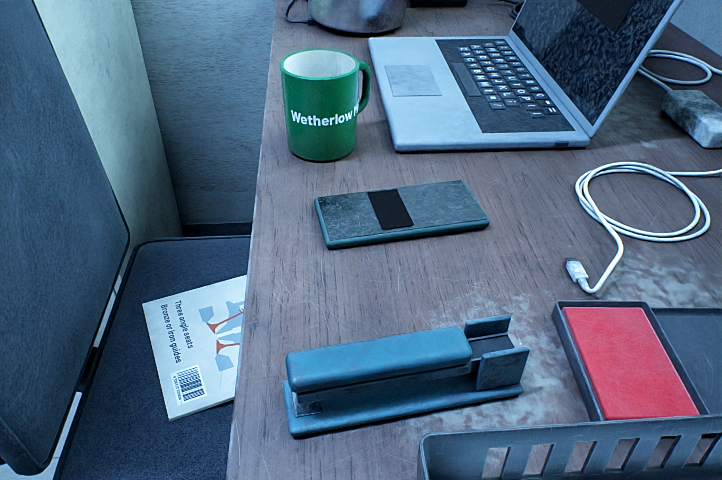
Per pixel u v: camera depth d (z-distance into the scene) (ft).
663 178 1.985
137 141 3.960
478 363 1.228
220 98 4.464
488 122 2.191
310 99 1.878
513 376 1.248
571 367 1.336
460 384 1.270
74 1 2.984
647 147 2.172
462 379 1.281
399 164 2.043
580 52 2.280
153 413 2.263
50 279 2.135
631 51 1.984
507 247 1.692
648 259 1.662
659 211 1.849
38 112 2.206
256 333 1.414
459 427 1.220
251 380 1.304
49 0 2.696
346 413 1.207
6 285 1.867
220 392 2.327
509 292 1.544
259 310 1.474
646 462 1.071
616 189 1.944
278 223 1.761
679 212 1.847
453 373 1.208
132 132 3.858
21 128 2.084
